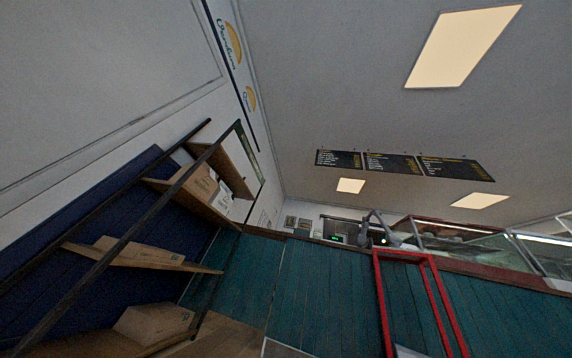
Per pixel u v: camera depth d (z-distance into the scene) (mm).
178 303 1150
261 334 1286
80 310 647
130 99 741
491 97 1485
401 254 967
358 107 1860
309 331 994
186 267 809
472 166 1912
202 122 1158
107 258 488
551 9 1028
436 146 2044
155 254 665
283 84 1842
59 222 567
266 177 2720
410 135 2001
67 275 601
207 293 1201
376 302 1062
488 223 3212
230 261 1351
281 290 1162
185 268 803
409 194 3026
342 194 3617
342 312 1043
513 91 1412
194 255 1246
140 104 783
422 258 978
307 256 1310
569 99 1369
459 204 2914
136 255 591
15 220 485
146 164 827
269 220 3179
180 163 1030
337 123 2105
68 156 579
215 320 1308
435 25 1196
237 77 1540
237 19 1406
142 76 778
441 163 1997
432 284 1100
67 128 571
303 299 1111
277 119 2282
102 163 663
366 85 1648
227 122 1468
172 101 945
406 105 1718
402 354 730
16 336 509
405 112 1782
